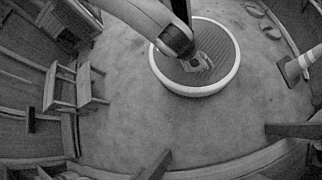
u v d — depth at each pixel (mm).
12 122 331
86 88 710
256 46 676
